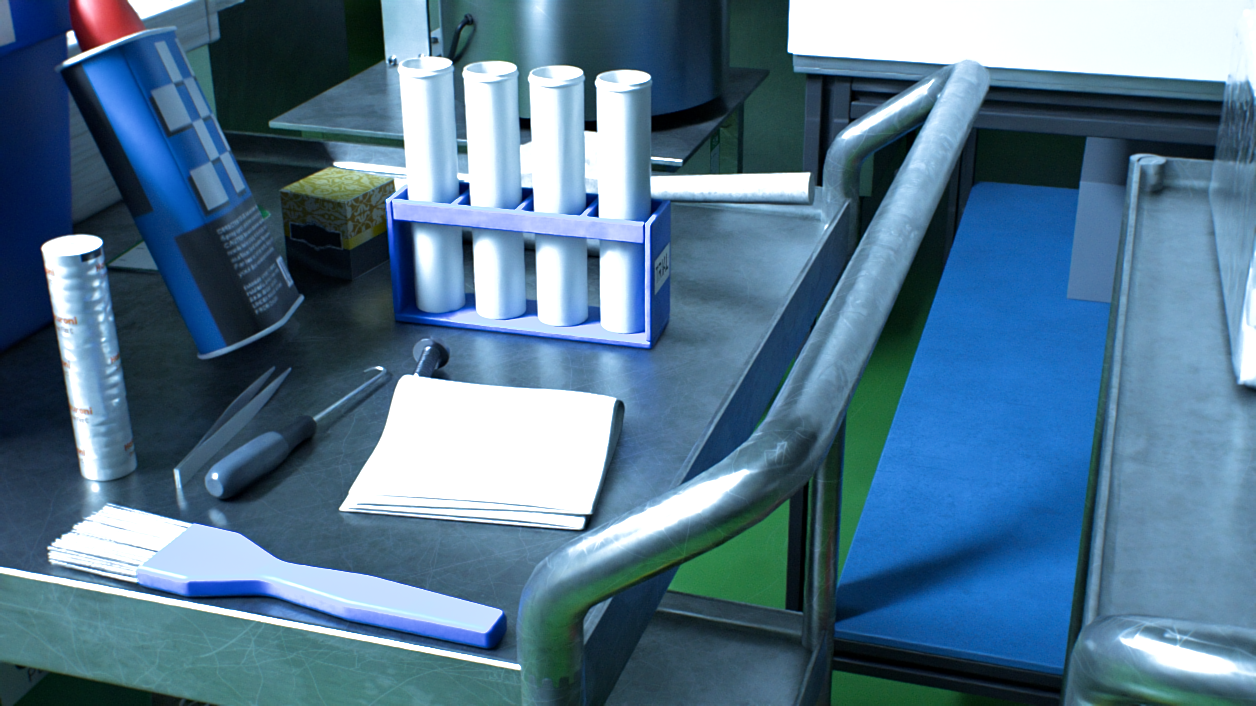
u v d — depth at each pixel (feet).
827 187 3.460
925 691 6.551
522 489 2.373
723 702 3.769
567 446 2.466
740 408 2.639
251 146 3.930
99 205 3.555
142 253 3.335
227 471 2.376
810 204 3.232
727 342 2.917
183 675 2.078
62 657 2.134
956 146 2.756
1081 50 4.533
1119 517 2.338
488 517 2.323
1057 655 5.486
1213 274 3.210
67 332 2.349
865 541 6.172
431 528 2.317
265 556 2.182
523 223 2.853
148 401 2.705
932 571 5.975
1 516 2.357
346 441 2.567
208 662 2.054
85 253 2.306
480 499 2.343
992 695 5.554
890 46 4.686
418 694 1.964
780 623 4.017
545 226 2.843
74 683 3.137
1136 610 2.117
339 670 1.989
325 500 2.394
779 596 7.195
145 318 3.031
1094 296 8.340
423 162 2.882
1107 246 8.212
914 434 6.989
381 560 2.238
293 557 2.247
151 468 2.488
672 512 1.739
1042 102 4.676
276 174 3.831
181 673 2.077
